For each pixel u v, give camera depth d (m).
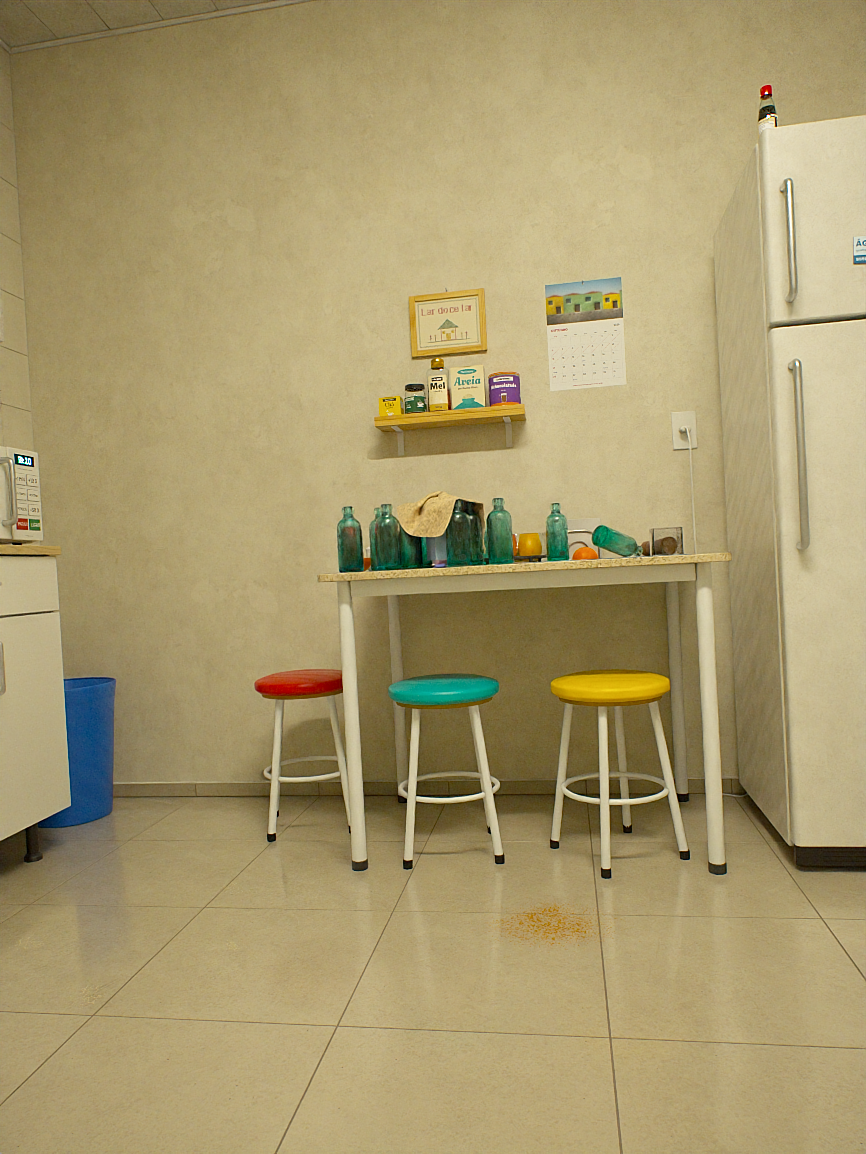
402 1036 1.314
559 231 2.581
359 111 2.679
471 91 2.616
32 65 2.870
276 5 2.706
